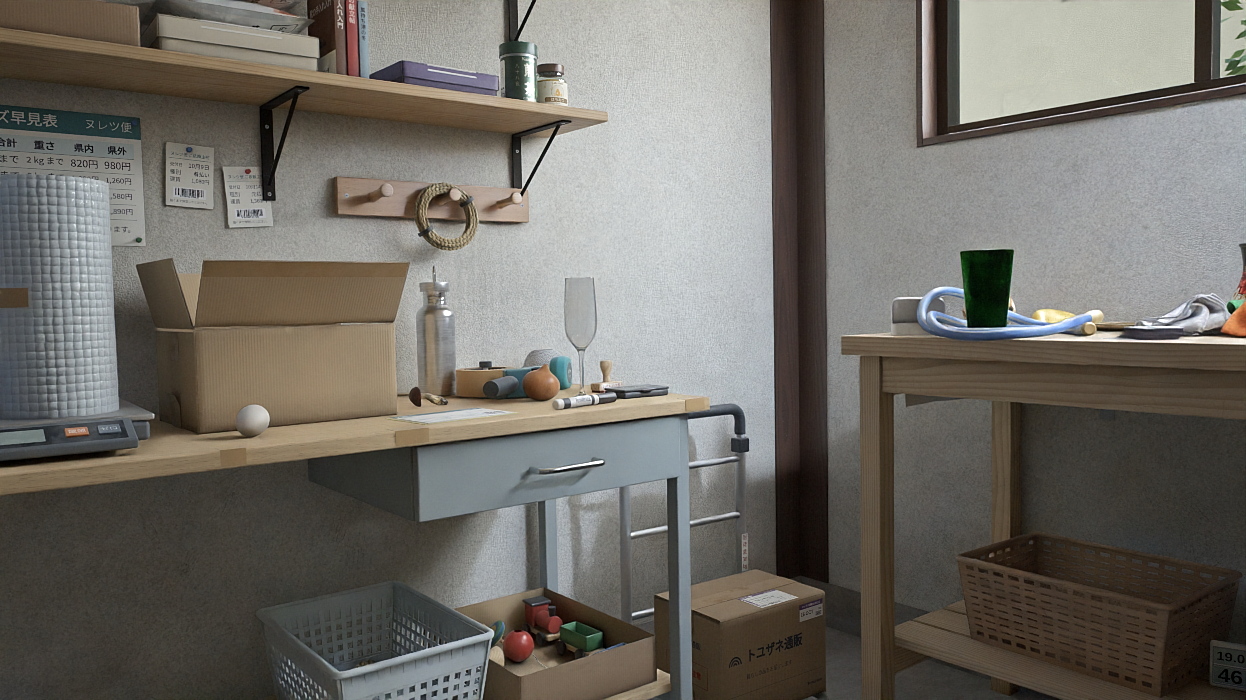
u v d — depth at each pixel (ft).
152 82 4.745
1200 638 5.084
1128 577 5.792
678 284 7.445
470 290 6.274
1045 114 6.670
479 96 5.438
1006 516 6.689
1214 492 5.769
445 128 6.124
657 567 7.390
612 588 7.110
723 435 7.808
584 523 6.927
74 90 4.797
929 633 5.884
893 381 5.607
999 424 6.698
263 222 5.395
